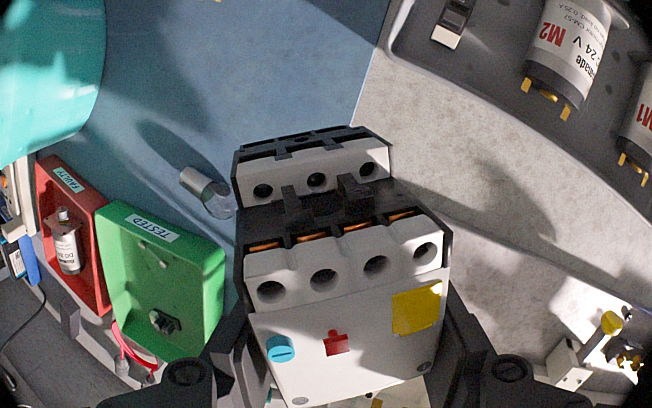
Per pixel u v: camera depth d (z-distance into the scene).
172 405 0.051
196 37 0.183
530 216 0.164
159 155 0.223
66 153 0.264
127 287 0.289
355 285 0.067
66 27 0.157
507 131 0.154
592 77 0.100
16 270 0.363
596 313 0.156
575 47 0.095
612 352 0.153
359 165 0.093
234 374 0.068
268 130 0.192
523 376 0.056
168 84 0.201
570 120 0.135
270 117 0.188
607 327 0.130
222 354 0.067
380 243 0.065
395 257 0.066
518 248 0.167
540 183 0.156
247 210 0.090
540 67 0.110
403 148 0.175
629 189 0.131
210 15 0.176
